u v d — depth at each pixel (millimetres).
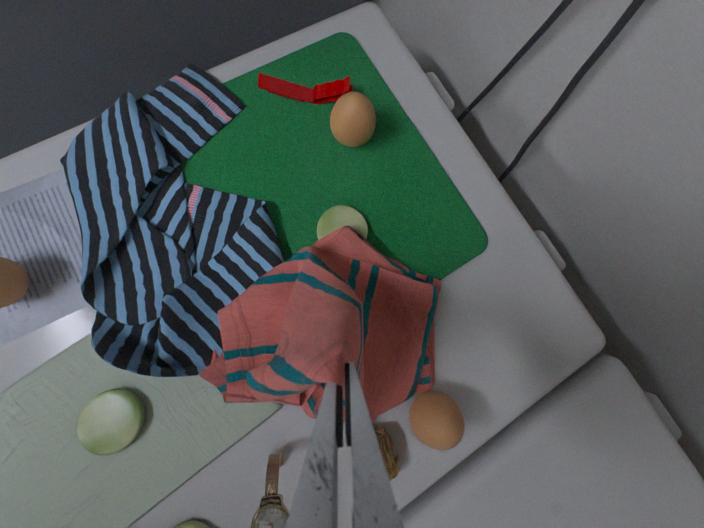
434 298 270
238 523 251
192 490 251
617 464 291
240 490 255
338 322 152
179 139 290
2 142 402
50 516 236
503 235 317
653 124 302
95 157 277
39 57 345
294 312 212
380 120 320
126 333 258
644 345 446
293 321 204
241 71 315
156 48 404
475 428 283
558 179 426
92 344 236
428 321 268
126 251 270
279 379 139
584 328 310
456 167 324
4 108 369
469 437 281
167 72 441
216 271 274
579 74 307
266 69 315
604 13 290
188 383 261
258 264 271
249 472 258
